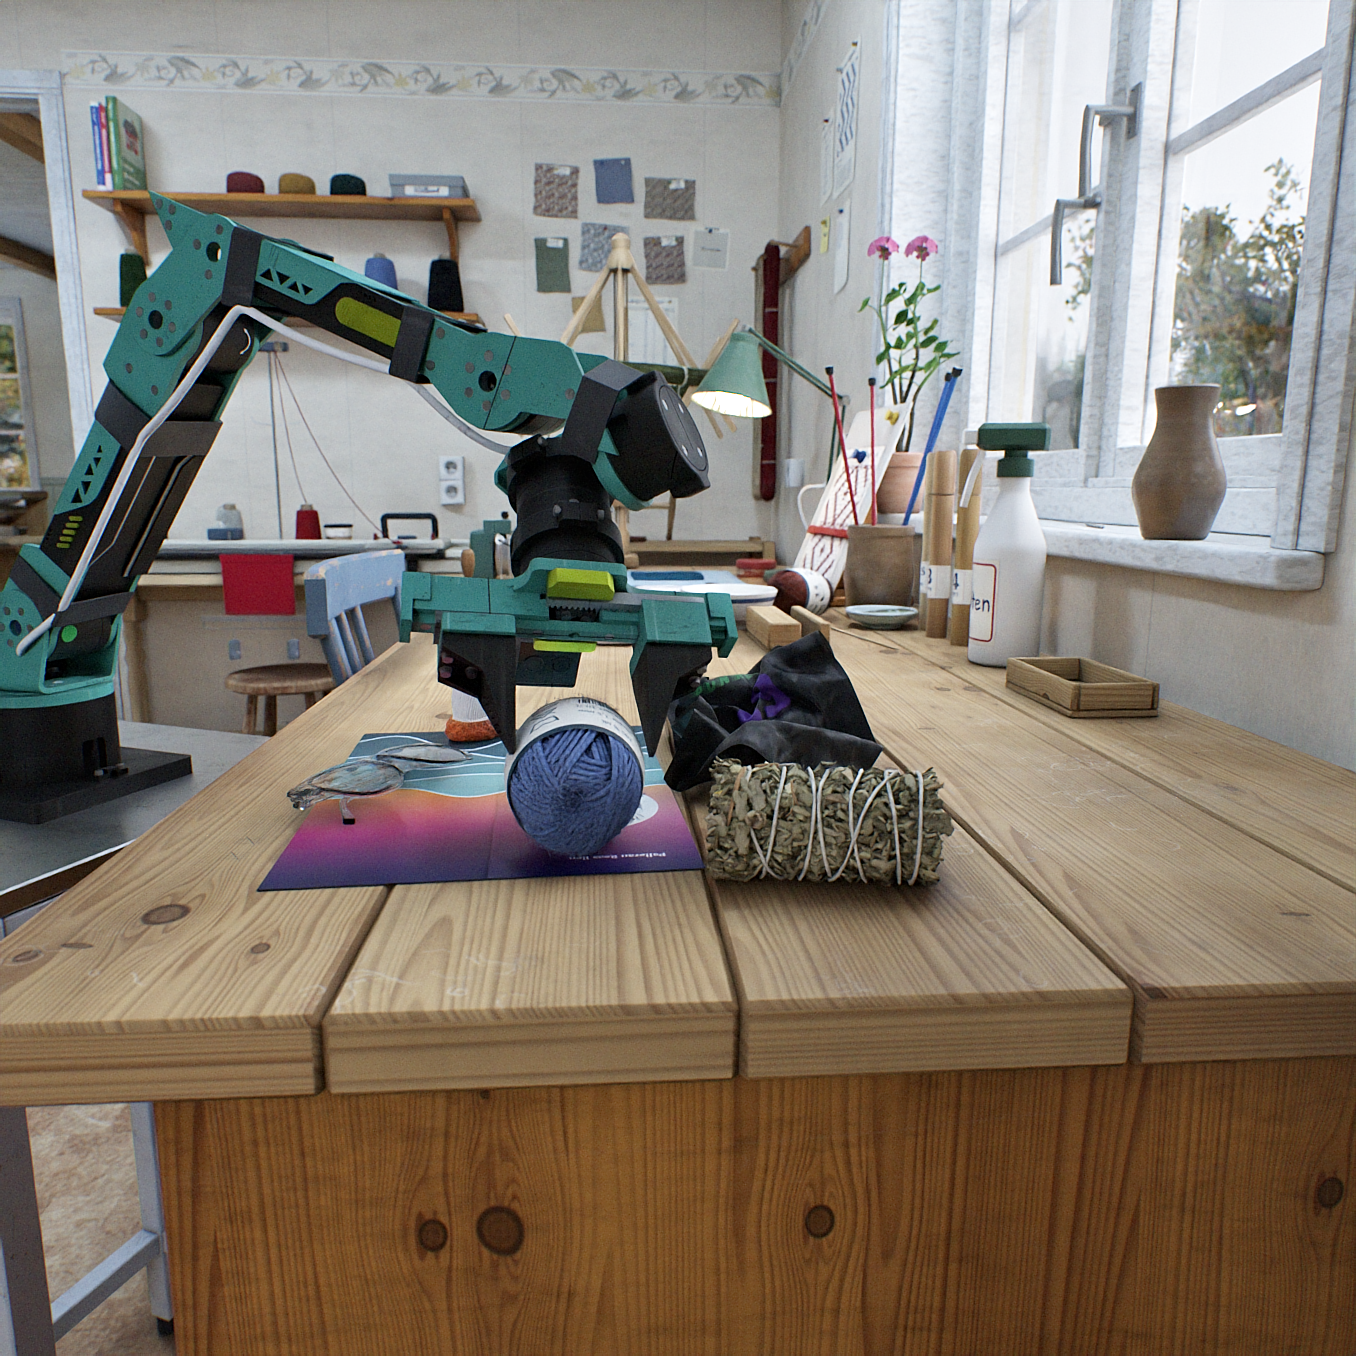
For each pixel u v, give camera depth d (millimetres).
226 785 621
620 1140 400
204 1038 349
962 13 1704
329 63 2797
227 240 618
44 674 775
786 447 2842
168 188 2826
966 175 1749
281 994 367
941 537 1213
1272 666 775
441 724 781
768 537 3121
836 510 1668
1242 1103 417
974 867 492
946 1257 421
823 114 2329
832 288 2253
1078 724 789
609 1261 410
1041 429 1007
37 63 2747
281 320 690
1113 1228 424
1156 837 535
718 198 2932
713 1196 408
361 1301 405
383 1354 410
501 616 522
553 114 2861
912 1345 427
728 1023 362
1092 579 1060
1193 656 879
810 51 2468
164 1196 391
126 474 669
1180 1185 422
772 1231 413
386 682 946
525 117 2857
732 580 1855
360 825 546
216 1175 391
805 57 2529
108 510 677
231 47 2773
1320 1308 439
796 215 2665
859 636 1232
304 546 2639
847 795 460
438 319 589
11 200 5192
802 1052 366
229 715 3104
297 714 3118
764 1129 404
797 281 2659
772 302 2686
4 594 731
